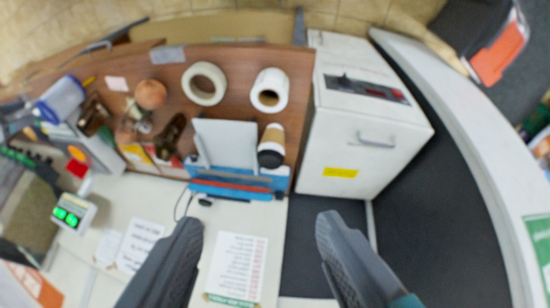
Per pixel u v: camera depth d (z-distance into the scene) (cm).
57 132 44.5
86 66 33.0
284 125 45.5
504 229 18.5
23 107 23.6
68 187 71.5
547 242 12.9
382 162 55.0
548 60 46.9
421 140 44.7
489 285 18.4
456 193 34.0
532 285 9.8
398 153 50.6
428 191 44.8
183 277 7.2
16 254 34.8
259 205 75.5
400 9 74.9
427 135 42.8
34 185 44.3
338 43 78.8
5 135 17.6
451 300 26.2
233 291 54.5
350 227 73.3
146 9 87.0
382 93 50.9
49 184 52.5
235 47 30.8
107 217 65.6
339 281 7.5
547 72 53.3
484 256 22.0
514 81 75.9
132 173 81.3
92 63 32.6
